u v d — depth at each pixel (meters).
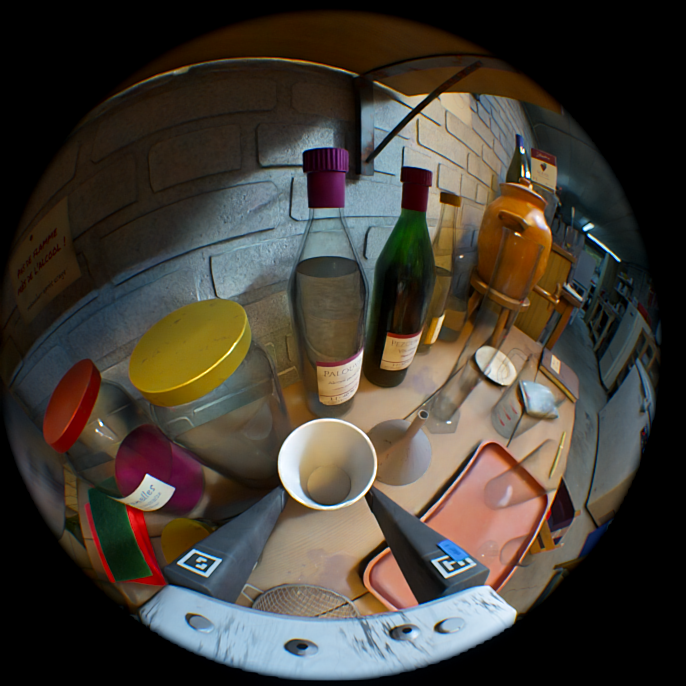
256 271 0.235
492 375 0.330
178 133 0.087
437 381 0.345
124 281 0.143
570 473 0.505
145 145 0.073
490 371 0.347
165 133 0.078
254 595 0.100
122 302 0.149
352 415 0.304
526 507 0.136
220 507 0.190
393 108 0.158
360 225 0.277
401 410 0.306
